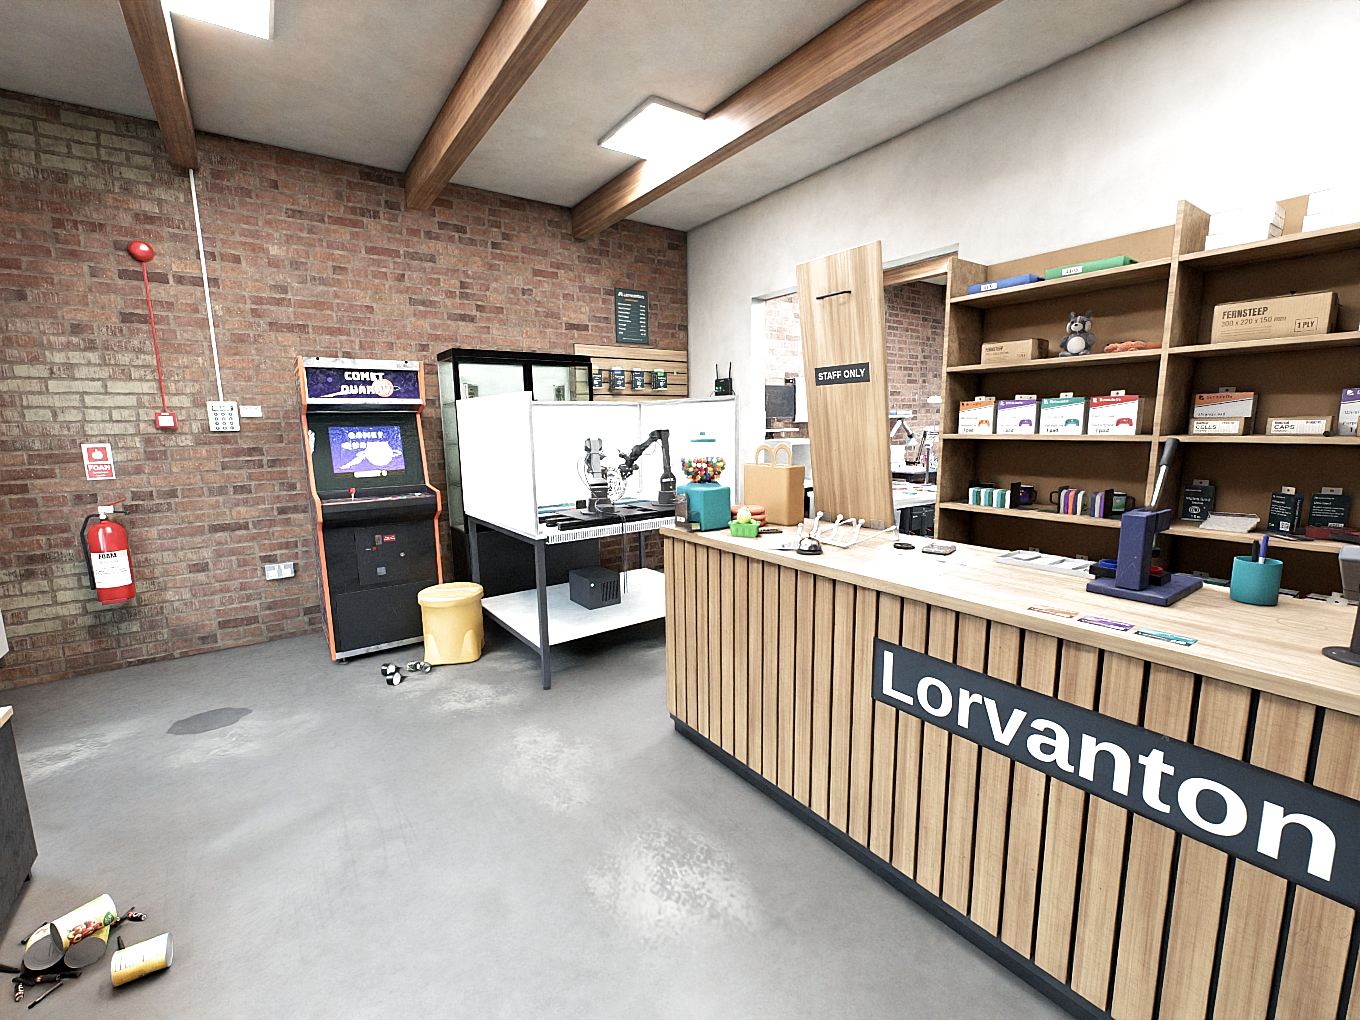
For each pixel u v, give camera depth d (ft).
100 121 10.127
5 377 9.848
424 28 8.181
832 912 5.360
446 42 8.487
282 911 5.468
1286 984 3.305
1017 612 4.267
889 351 23.110
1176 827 3.646
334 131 10.990
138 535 11.036
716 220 16.036
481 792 7.191
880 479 7.317
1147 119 8.375
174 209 10.797
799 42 8.613
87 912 4.912
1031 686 4.275
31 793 7.313
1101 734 3.931
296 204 11.818
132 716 9.241
